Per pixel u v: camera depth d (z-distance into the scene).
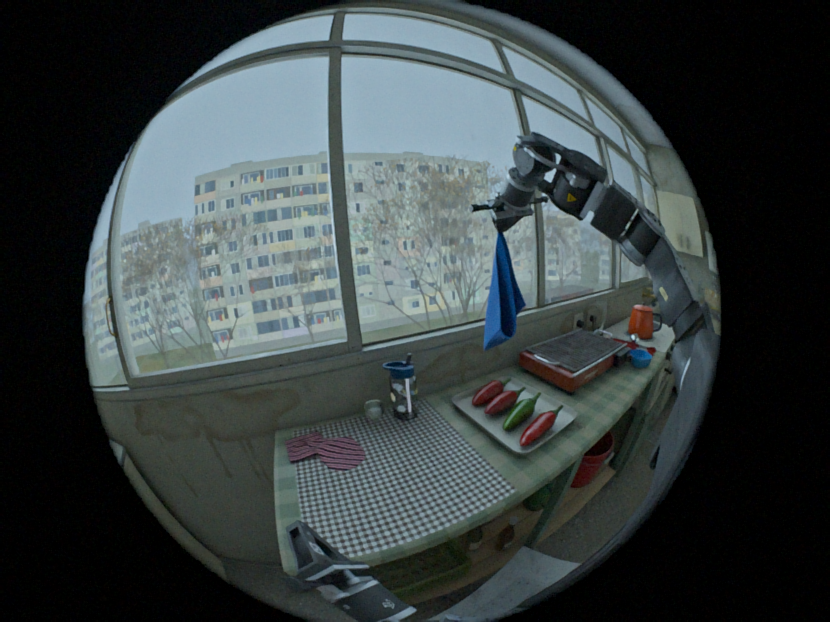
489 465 0.485
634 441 0.875
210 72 0.325
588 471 0.879
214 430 0.590
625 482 0.907
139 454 0.461
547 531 0.746
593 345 0.794
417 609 0.535
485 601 0.329
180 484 0.548
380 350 0.741
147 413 0.487
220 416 0.593
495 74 0.681
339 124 0.573
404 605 0.115
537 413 0.625
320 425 0.676
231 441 0.615
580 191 0.297
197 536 0.574
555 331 1.010
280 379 0.651
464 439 0.581
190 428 0.558
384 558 0.301
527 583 0.353
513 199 0.404
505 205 0.423
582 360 0.706
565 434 0.522
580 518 0.838
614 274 1.258
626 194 0.249
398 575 0.663
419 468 0.504
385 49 0.547
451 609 0.323
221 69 0.351
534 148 0.308
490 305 0.565
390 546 0.319
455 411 0.700
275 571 0.685
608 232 0.295
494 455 0.513
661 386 0.886
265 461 0.665
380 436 0.623
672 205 1.267
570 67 0.779
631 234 0.273
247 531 0.676
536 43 0.644
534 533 0.662
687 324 0.172
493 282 0.548
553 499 0.599
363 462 0.534
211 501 0.605
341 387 0.711
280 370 0.647
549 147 0.311
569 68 0.800
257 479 0.664
